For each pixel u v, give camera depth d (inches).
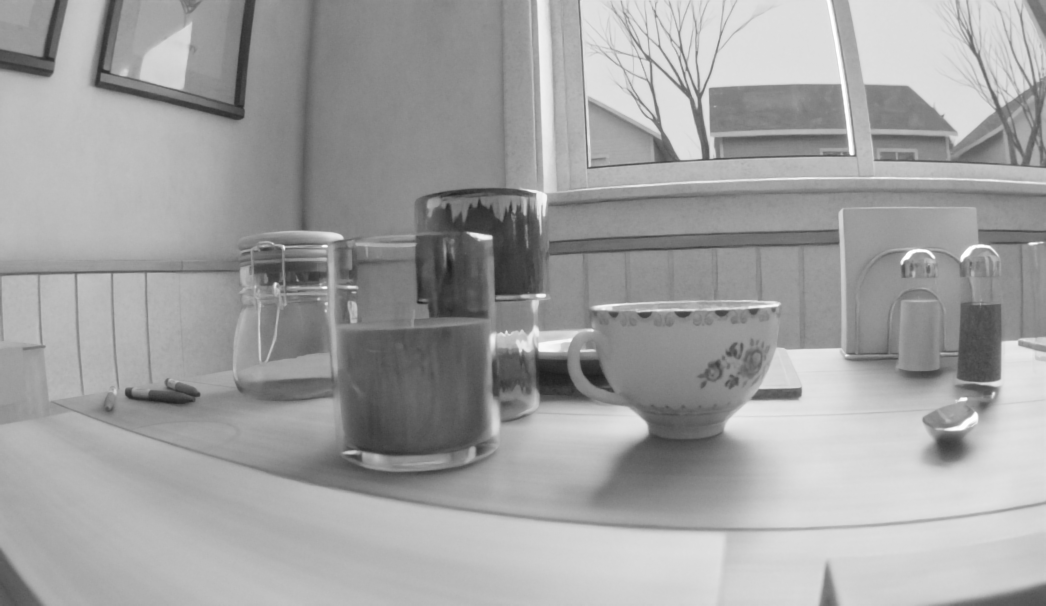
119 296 35.19
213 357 45.10
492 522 5.35
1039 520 4.30
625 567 4.28
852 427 9.79
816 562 5.03
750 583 4.88
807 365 17.66
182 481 5.98
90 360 32.27
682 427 10.12
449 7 51.19
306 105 57.76
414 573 4.26
